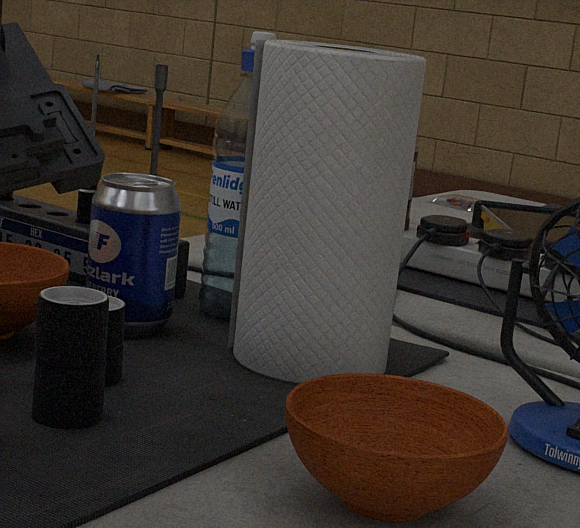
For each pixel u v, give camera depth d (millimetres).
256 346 797
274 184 770
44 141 481
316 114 746
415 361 867
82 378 664
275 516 596
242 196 821
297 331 779
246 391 764
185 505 597
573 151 5678
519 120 5819
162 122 6841
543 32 5688
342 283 772
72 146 498
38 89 515
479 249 1122
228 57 6811
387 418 668
